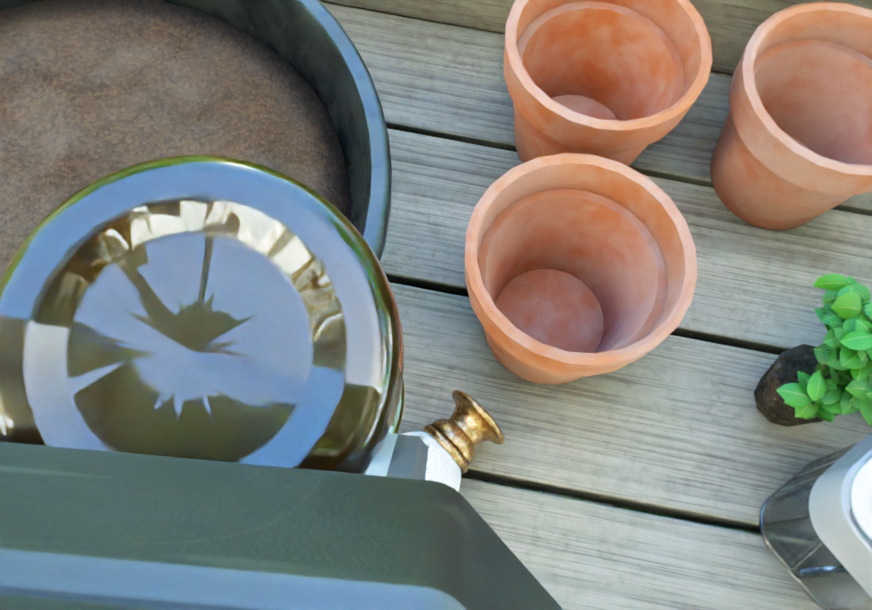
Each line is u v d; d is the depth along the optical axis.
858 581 0.373
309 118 0.421
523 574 0.083
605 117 0.533
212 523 0.071
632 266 0.440
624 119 0.526
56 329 0.125
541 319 0.478
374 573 0.065
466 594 0.066
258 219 0.128
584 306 0.482
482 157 0.526
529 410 0.464
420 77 0.548
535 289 0.485
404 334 0.478
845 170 0.414
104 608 0.061
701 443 0.461
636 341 0.400
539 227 0.450
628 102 0.517
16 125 0.416
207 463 0.084
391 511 0.076
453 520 0.077
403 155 0.524
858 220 0.520
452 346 0.476
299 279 0.128
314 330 0.127
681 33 0.460
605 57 0.507
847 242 0.514
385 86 0.544
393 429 0.201
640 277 0.433
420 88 0.544
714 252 0.507
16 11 0.442
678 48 0.467
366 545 0.069
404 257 0.497
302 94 0.427
